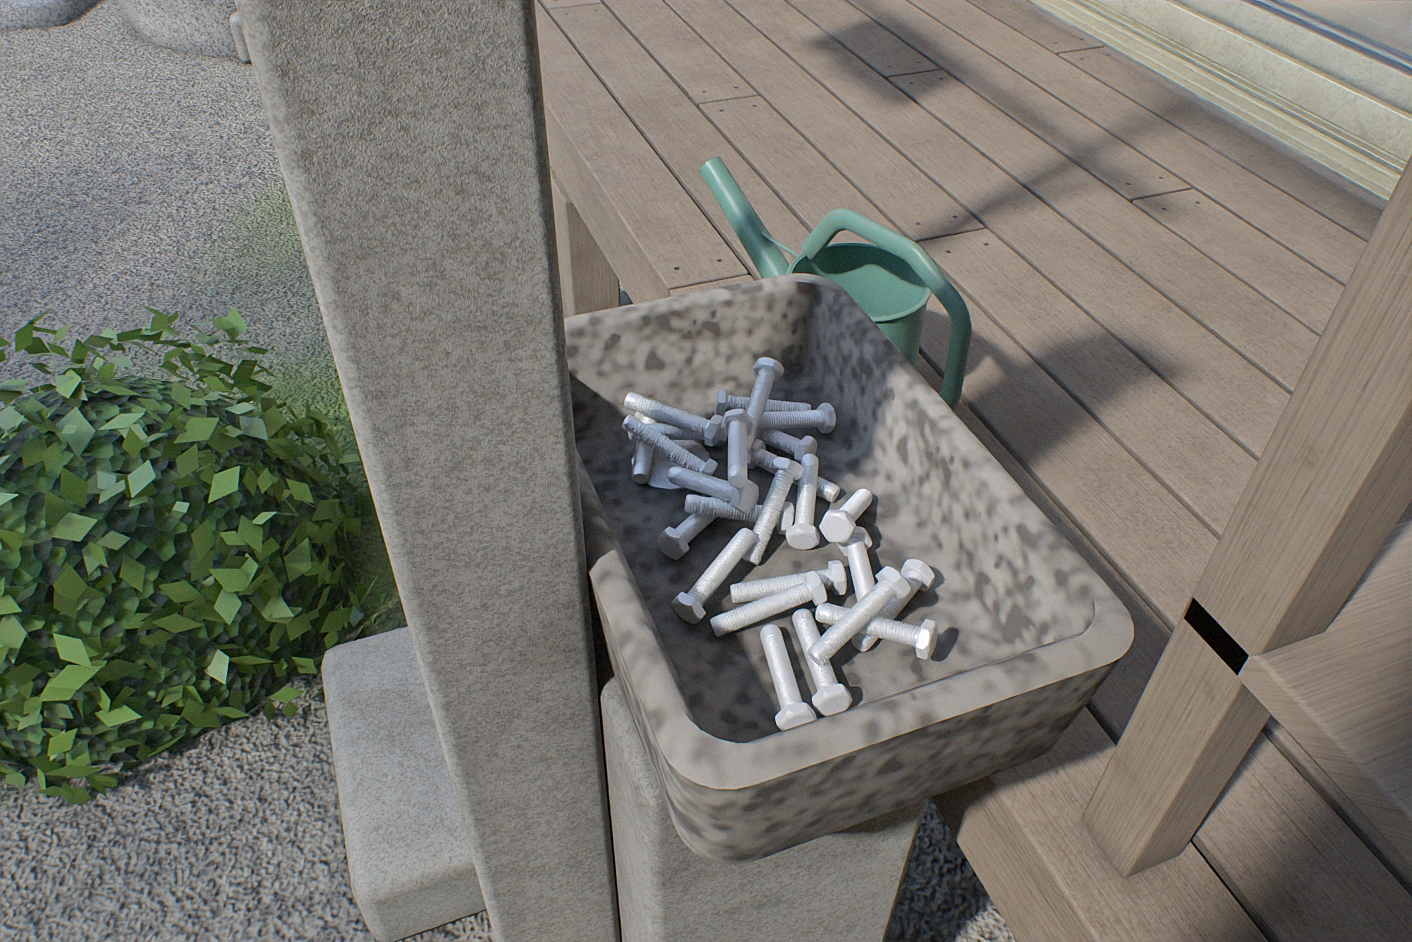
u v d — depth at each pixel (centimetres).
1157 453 98.2
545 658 56.8
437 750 112.3
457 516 47.9
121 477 116.4
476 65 35.3
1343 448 43.7
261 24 32.2
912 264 88.7
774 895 68.8
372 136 35.5
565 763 63.9
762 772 45.4
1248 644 51.5
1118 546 89.0
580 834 70.0
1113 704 76.9
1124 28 182.4
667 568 63.5
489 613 52.8
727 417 67.1
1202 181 139.9
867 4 189.7
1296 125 152.9
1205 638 54.3
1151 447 98.8
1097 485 94.7
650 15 183.4
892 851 71.4
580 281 170.7
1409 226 38.8
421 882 102.9
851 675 57.8
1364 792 46.9
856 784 49.8
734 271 120.8
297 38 32.7
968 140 148.5
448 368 42.6
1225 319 115.2
